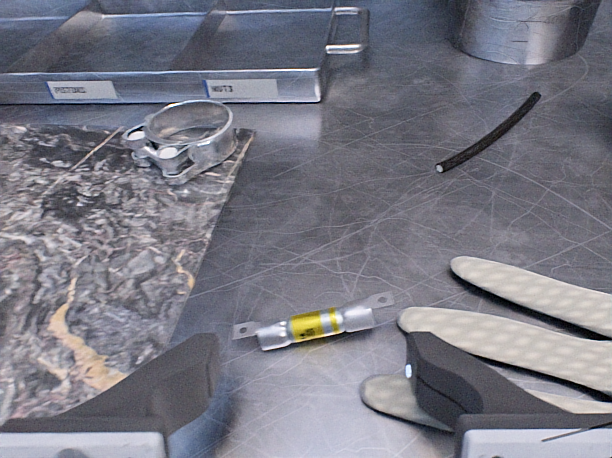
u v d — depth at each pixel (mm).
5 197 317
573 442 113
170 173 308
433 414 169
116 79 387
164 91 390
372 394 194
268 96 382
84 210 302
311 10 523
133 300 246
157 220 290
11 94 409
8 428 119
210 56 457
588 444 114
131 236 281
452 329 213
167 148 307
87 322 238
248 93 382
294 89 376
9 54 494
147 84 388
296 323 214
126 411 140
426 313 221
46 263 270
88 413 139
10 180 331
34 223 296
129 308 242
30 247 280
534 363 200
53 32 469
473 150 314
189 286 250
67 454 112
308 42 465
